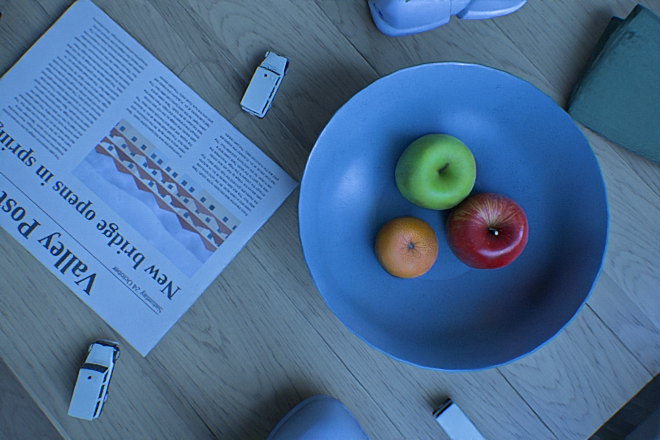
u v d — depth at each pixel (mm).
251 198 577
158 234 573
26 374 566
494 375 565
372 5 586
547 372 566
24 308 573
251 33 605
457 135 574
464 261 536
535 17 607
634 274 577
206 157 582
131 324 563
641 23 557
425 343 525
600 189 502
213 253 571
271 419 561
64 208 576
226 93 598
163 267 569
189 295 566
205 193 578
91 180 579
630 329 571
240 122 594
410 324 545
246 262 578
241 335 570
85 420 561
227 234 573
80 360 567
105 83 590
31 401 844
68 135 584
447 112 567
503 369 566
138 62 592
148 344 561
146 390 564
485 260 512
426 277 569
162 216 575
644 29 556
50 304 573
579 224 525
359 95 511
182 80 599
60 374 566
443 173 528
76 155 582
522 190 567
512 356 485
